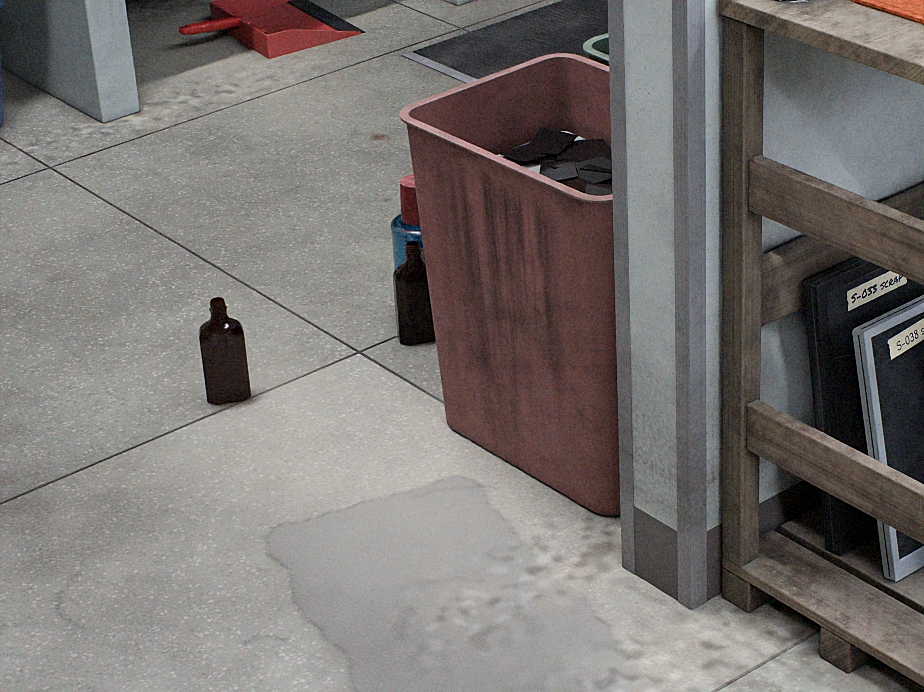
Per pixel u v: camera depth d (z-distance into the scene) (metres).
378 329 3.280
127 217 3.669
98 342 3.294
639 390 2.557
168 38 4.385
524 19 4.359
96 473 2.971
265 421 3.065
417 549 2.770
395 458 2.961
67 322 3.355
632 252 2.477
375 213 3.629
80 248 3.577
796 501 2.681
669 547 2.618
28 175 3.841
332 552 2.775
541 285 2.708
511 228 2.711
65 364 3.241
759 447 2.495
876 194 2.566
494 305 2.808
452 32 4.325
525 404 2.841
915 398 2.510
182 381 3.177
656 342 2.500
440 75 4.135
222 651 2.607
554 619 2.625
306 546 2.790
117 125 4.014
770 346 2.543
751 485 2.547
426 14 4.418
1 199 3.761
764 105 2.389
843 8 2.225
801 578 2.566
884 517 2.366
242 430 3.047
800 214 2.306
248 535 2.819
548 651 2.571
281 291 3.405
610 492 2.785
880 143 2.537
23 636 2.656
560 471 2.838
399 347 3.228
